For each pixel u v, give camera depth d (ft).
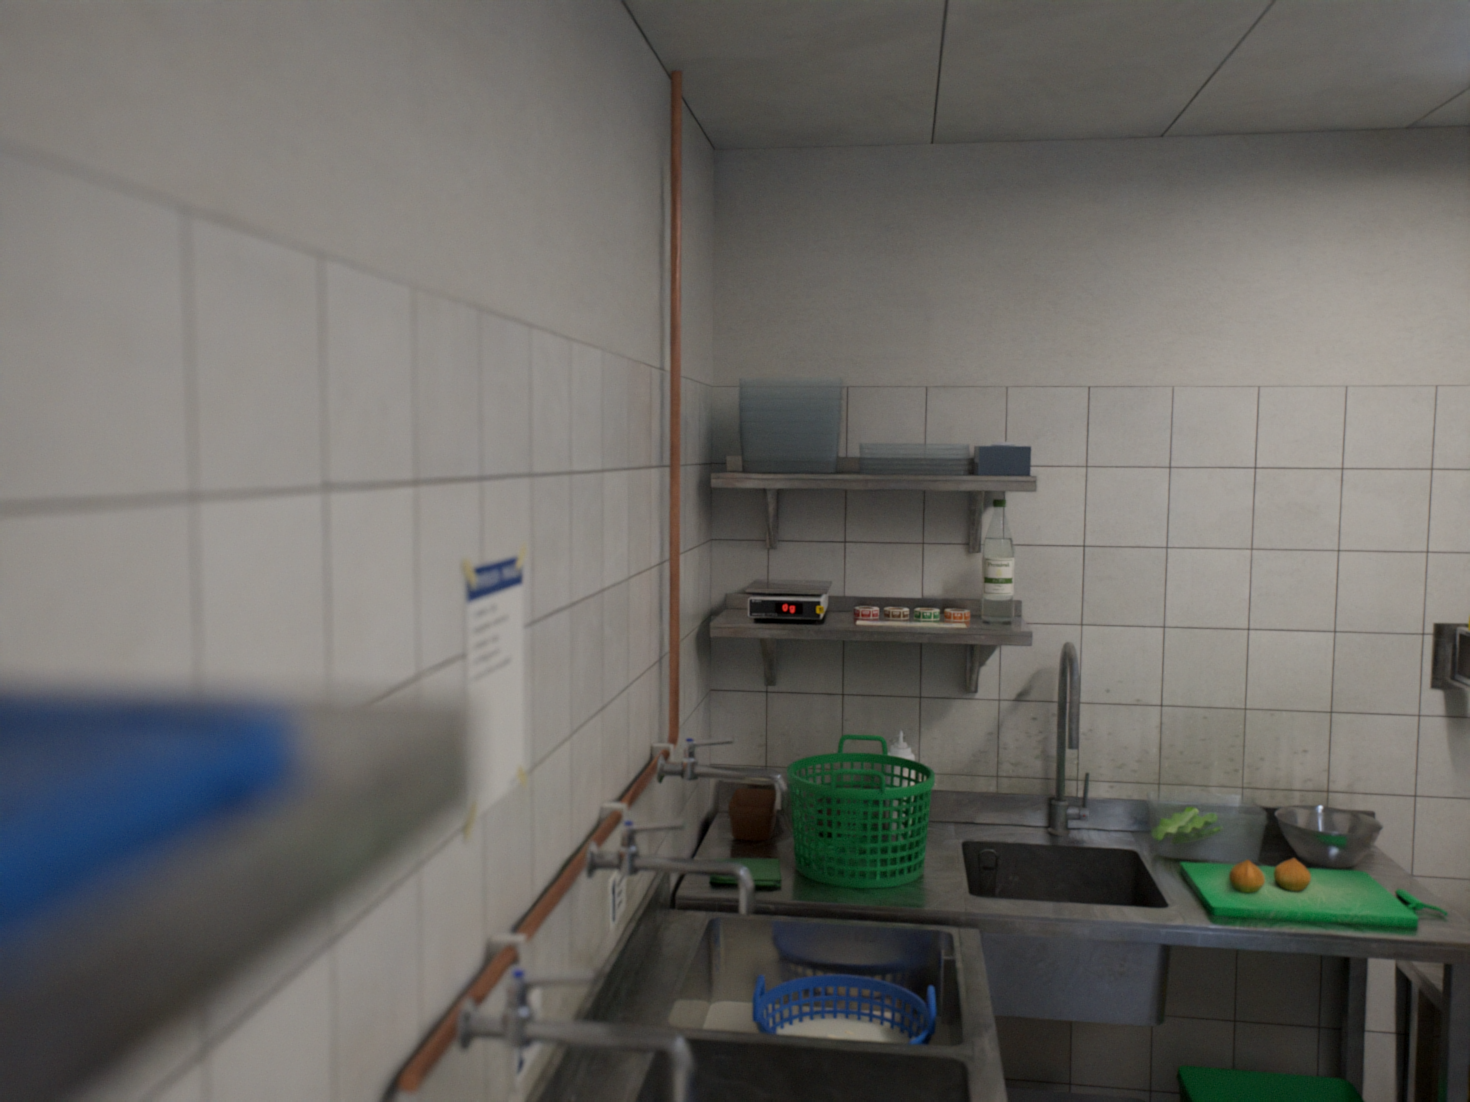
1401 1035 10.271
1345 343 9.912
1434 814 10.101
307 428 3.404
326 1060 3.602
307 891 0.920
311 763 1.000
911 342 10.361
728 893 8.830
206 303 2.907
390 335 3.941
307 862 0.919
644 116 7.677
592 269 6.465
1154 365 10.117
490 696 4.943
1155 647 10.289
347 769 0.988
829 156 10.333
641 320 7.692
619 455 7.158
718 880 9.002
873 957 8.437
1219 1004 10.446
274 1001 3.292
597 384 6.613
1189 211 9.990
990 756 10.540
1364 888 8.904
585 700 6.483
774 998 8.136
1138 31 7.495
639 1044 4.244
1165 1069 10.549
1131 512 10.230
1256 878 8.721
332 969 3.625
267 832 0.859
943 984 8.262
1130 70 8.253
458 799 1.231
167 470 2.765
